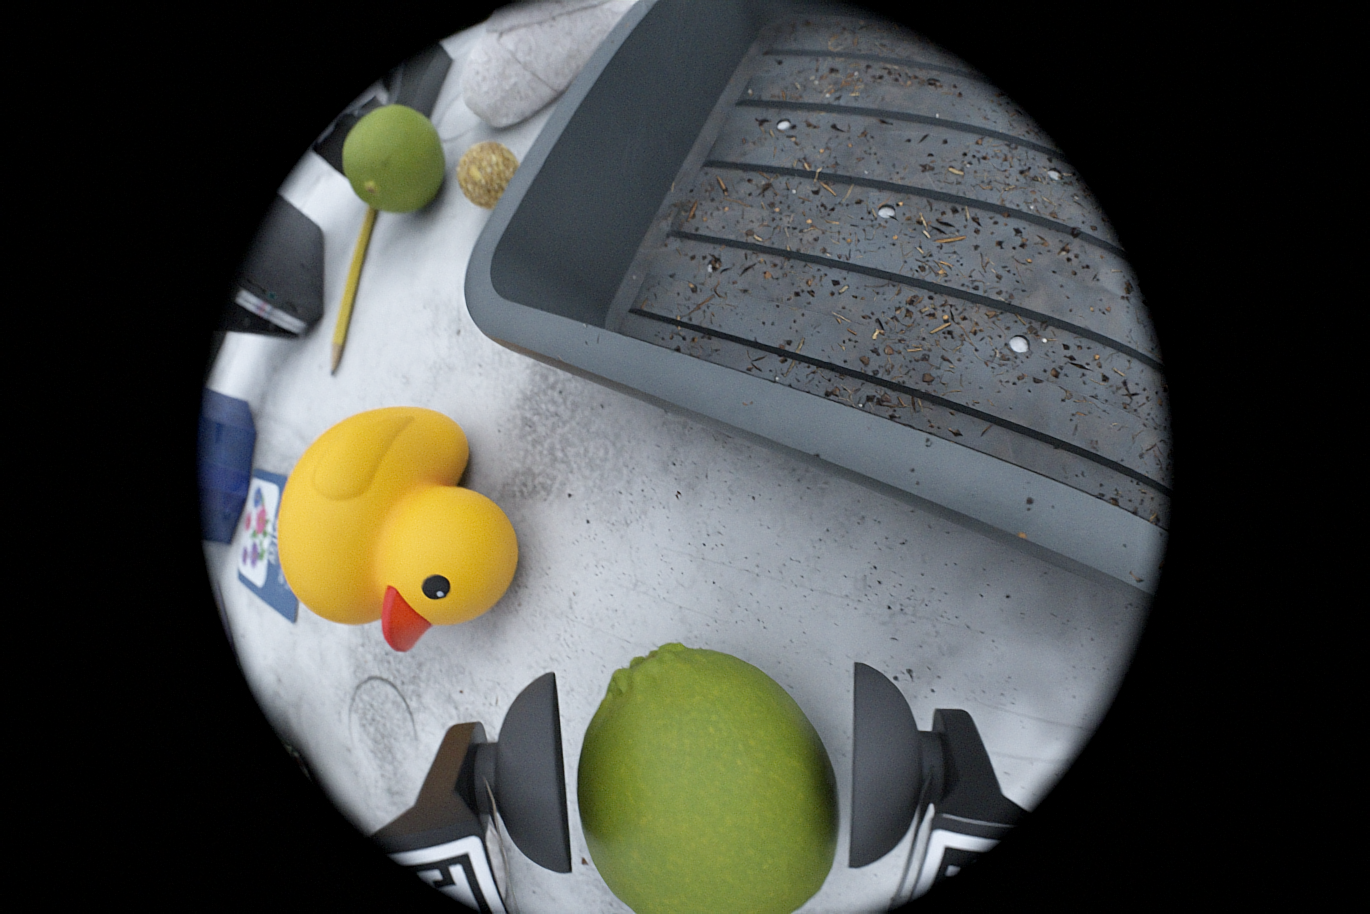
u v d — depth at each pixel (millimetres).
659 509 149
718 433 147
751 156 161
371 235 264
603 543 153
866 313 136
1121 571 59
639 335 165
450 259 222
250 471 265
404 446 142
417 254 236
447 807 56
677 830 72
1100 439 103
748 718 85
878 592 120
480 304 122
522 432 177
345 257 273
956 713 75
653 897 70
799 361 140
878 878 102
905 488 74
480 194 193
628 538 150
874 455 76
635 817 75
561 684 148
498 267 128
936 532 118
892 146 144
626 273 172
